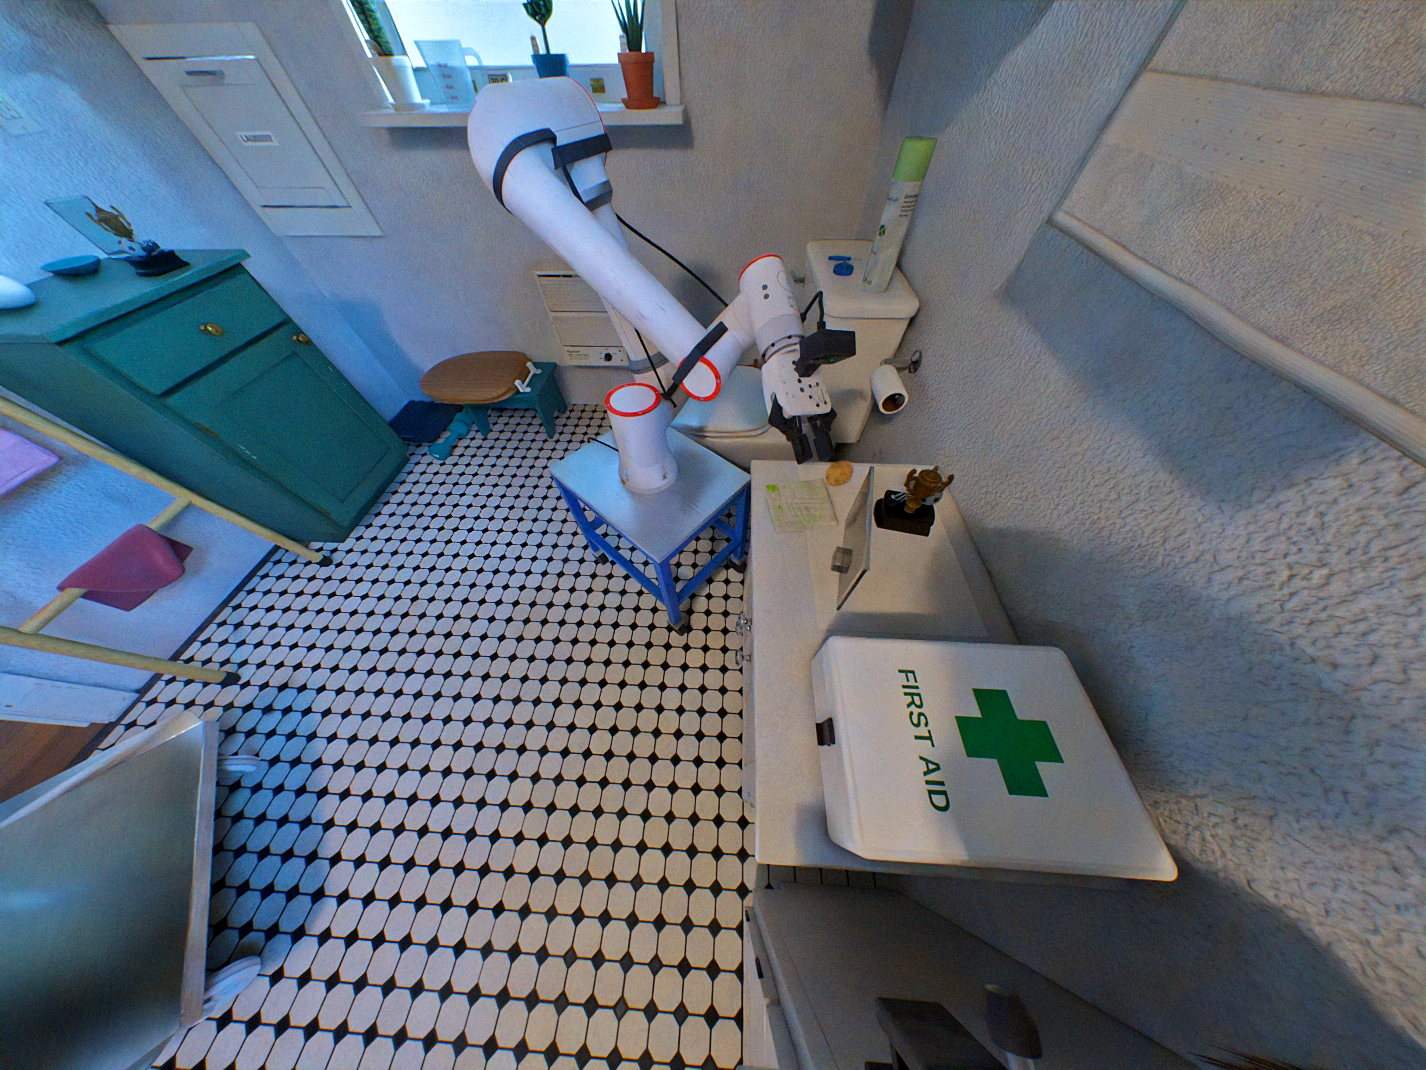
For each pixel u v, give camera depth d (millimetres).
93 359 783
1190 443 316
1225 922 283
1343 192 189
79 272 876
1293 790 252
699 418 1089
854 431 1017
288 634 1146
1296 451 257
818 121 1031
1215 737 293
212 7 928
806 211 1192
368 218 1261
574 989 709
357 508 1336
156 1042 559
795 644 487
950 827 299
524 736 970
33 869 679
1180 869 312
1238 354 288
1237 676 282
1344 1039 228
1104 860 286
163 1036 563
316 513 1219
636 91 940
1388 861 216
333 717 1002
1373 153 181
